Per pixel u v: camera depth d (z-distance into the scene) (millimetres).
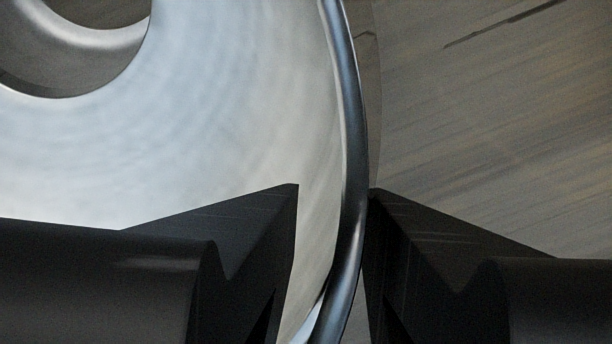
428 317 139
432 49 225
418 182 235
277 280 167
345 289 152
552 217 231
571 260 114
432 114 229
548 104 223
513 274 110
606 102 220
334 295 153
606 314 108
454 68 225
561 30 218
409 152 233
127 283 108
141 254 110
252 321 147
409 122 231
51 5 241
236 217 156
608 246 230
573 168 226
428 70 227
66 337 107
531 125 225
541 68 221
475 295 119
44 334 107
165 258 110
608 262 113
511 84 224
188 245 111
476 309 119
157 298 108
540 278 110
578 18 216
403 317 152
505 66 223
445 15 222
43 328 107
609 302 109
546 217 231
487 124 227
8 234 111
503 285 110
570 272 111
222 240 144
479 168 231
